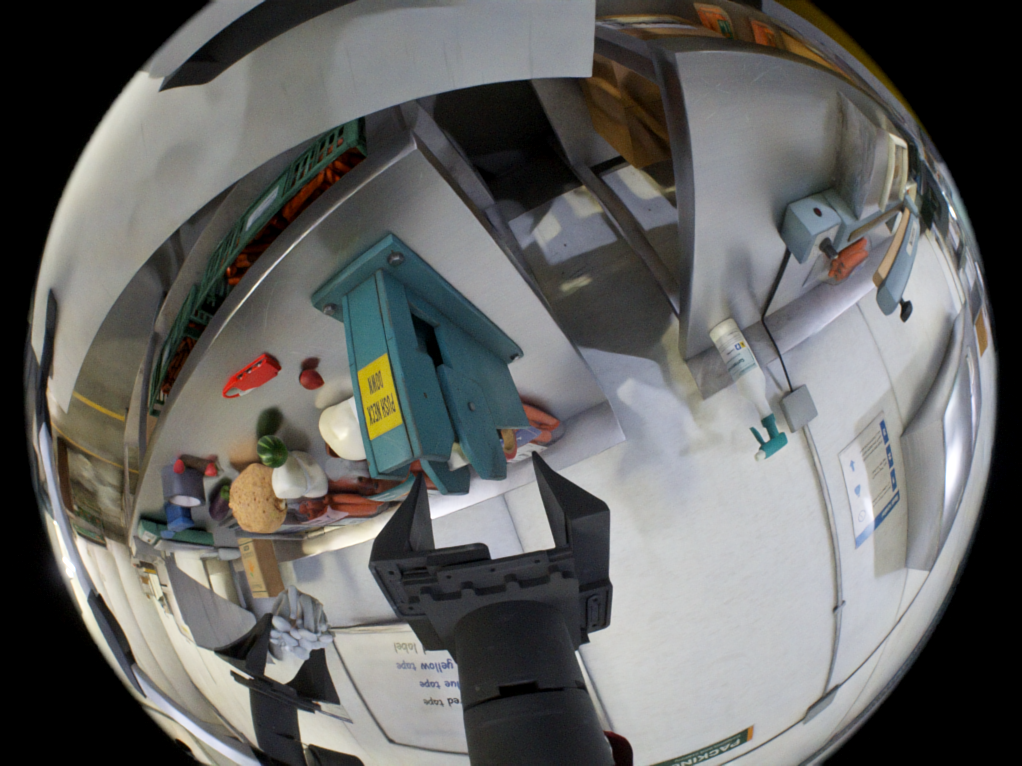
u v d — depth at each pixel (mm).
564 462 853
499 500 938
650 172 1000
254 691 159
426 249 285
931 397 372
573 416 872
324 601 1076
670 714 583
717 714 514
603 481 855
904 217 219
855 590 452
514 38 154
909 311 235
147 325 939
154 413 876
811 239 331
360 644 974
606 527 180
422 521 211
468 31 141
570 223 1059
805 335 683
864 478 551
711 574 693
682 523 758
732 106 195
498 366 445
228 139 134
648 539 779
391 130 312
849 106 101
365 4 88
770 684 478
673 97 206
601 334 943
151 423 1047
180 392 286
